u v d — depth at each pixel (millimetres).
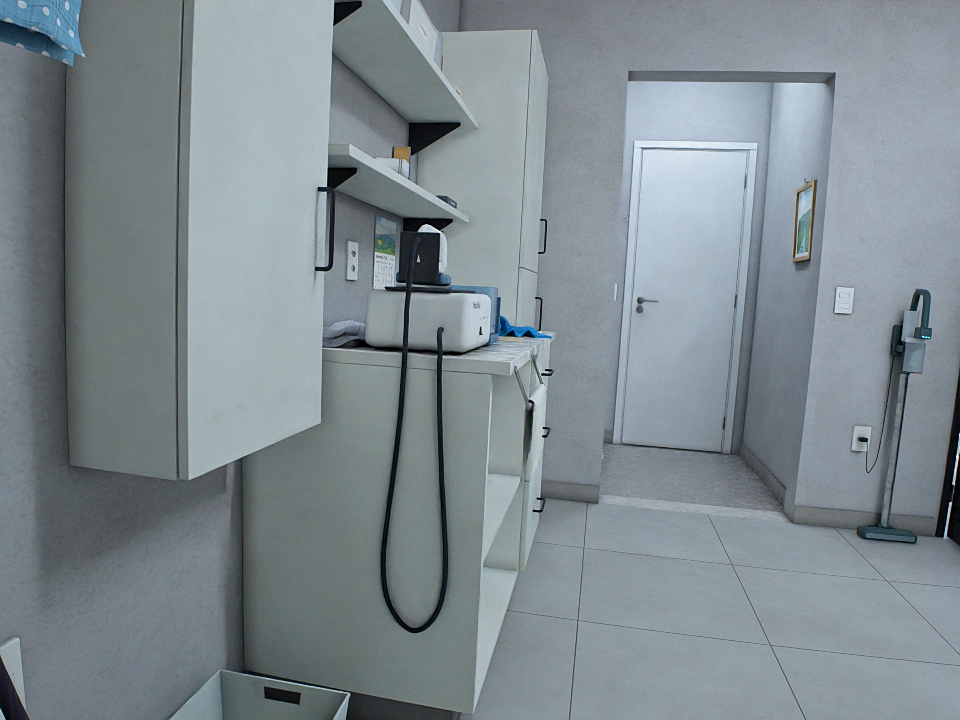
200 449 902
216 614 1335
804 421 2877
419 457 1313
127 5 826
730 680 1653
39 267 846
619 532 2725
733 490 3424
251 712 1266
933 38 2605
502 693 1564
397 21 1464
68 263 884
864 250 2753
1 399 801
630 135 4202
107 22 834
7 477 816
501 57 2411
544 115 2841
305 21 1106
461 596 1325
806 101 3262
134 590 1077
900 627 1955
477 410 1277
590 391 3066
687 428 4317
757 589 2213
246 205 974
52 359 879
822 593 2193
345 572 1375
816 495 2898
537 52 2447
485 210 2483
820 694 1594
